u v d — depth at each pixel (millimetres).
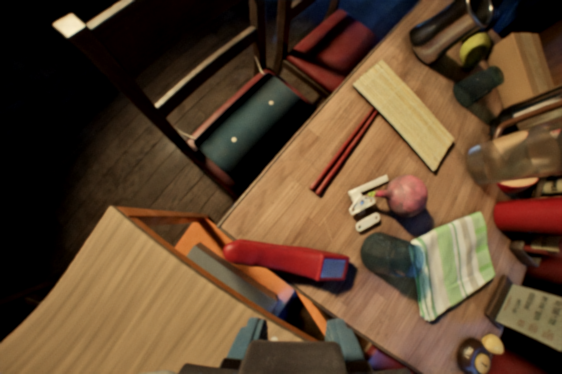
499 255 413
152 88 996
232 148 560
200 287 284
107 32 242
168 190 957
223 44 1094
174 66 1030
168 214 476
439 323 362
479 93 466
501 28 1173
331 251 340
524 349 545
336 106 374
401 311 350
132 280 267
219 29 1102
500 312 380
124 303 260
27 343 231
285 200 337
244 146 566
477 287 361
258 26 486
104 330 249
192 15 331
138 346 255
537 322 329
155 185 948
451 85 445
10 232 791
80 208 865
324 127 365
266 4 1181
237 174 554
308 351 58
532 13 1002
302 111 608
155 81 1003
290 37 1175
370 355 605
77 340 240
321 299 328
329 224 345
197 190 981
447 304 344
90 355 241
